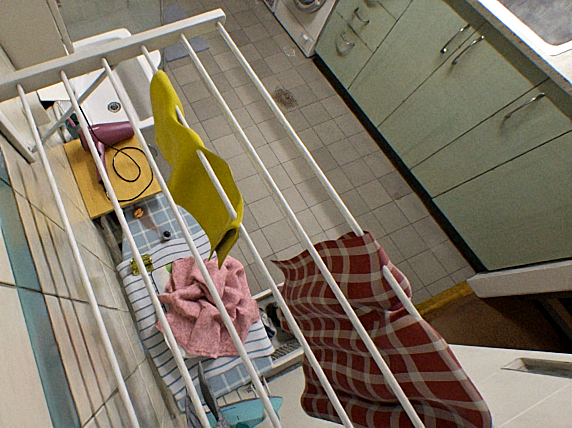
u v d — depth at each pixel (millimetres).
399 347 276
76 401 279
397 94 1758
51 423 222
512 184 1409
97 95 1288
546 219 1343
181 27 366
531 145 1297
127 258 900
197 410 236
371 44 1786
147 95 1224
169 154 426
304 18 2172
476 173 1537
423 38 1520
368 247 278
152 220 941
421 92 1630
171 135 353
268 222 1864
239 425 698
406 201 1917
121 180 907
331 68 2128
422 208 1901
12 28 609
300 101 2178
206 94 2194
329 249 336
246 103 2169
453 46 1417
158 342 820
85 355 354
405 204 1910
